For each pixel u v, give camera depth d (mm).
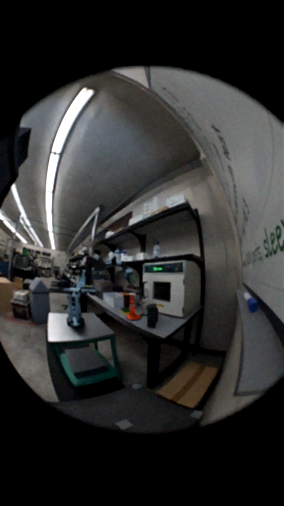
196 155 1172
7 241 3413
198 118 105
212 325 913
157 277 873
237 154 83
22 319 666
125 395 114
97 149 1065
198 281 937
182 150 1133
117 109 451
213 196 1185
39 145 475
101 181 1808
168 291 1175
